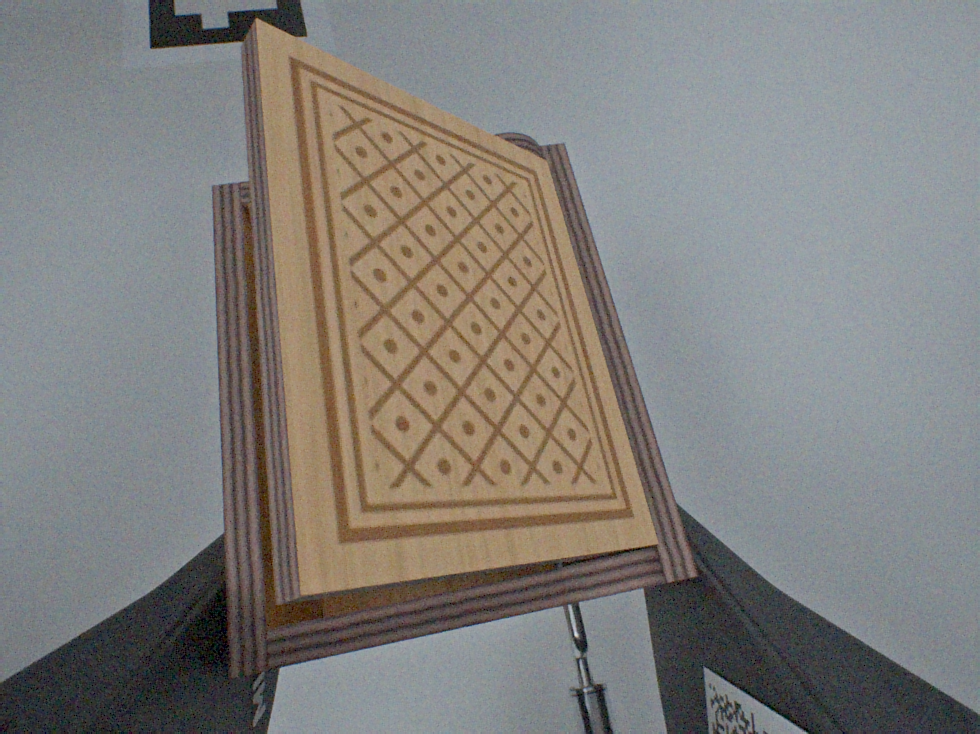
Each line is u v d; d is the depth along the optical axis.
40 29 0.264
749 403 0.213
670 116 0.278
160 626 0.060
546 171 0.090
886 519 0.198
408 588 0.099
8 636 0.159
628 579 0.067
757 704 0.059
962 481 0.207
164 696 0.057
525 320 0.072
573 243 0.088
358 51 0.277
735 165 0.267
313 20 0.284
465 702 0.162
